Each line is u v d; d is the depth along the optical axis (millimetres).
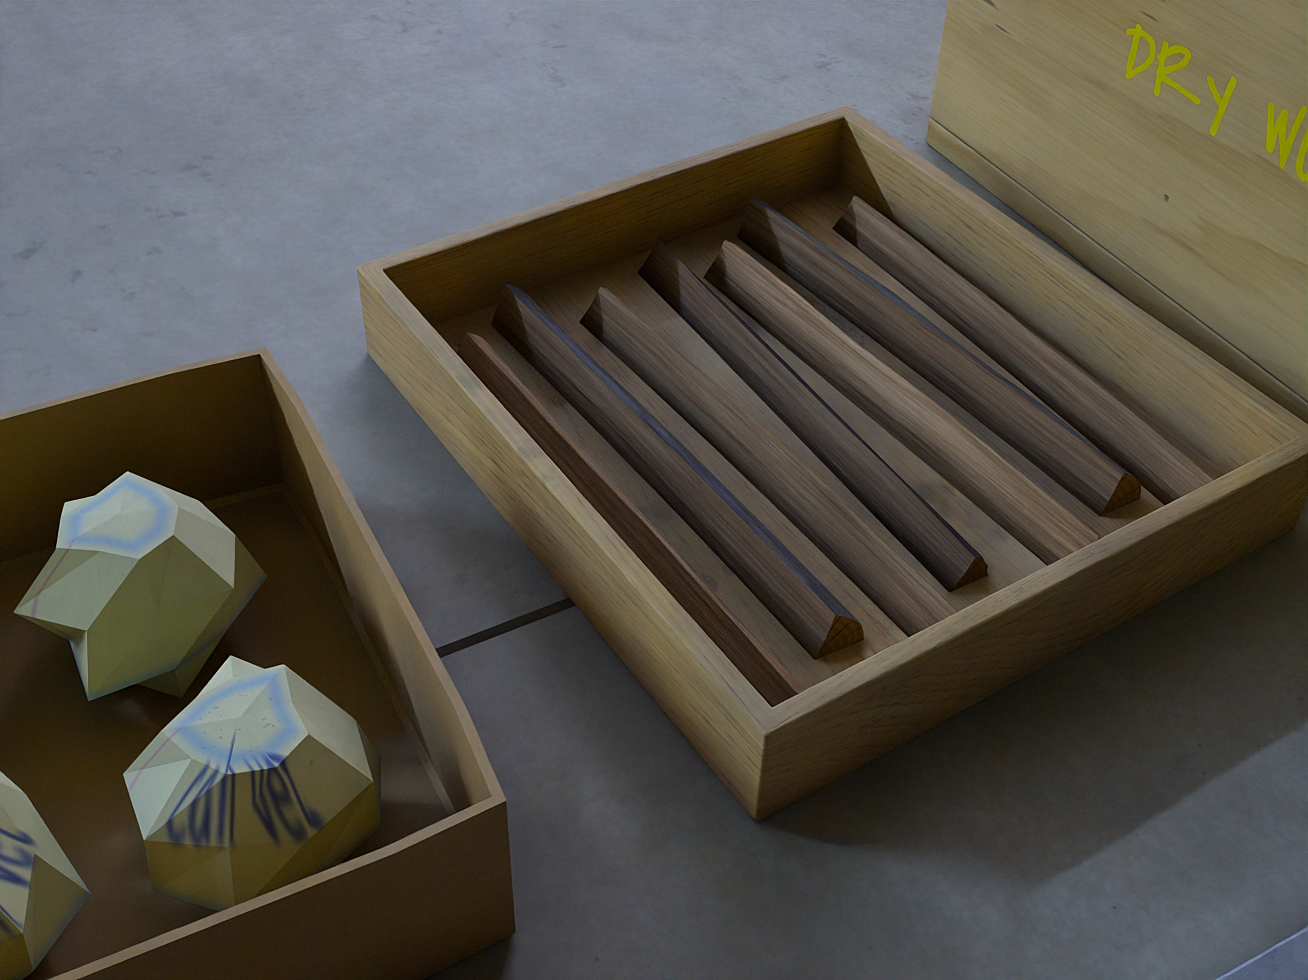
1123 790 682
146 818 583
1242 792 683
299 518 791
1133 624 754
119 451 752
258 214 999
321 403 864
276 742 584
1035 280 888
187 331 909
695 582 723
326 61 1148
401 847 548
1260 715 714
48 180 1024
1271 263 838
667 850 656
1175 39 847
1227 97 828
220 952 536
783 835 662
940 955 622
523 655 733
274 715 592
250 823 578
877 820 669
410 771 678
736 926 630
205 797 576
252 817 578
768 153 967
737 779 665
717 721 661
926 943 626
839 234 975
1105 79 904
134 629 660
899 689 665
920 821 669
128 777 598
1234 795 681
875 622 737
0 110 1088
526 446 750
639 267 945
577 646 737
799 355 883
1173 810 675
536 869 648
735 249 923
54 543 768
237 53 1154
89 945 614
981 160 1029
